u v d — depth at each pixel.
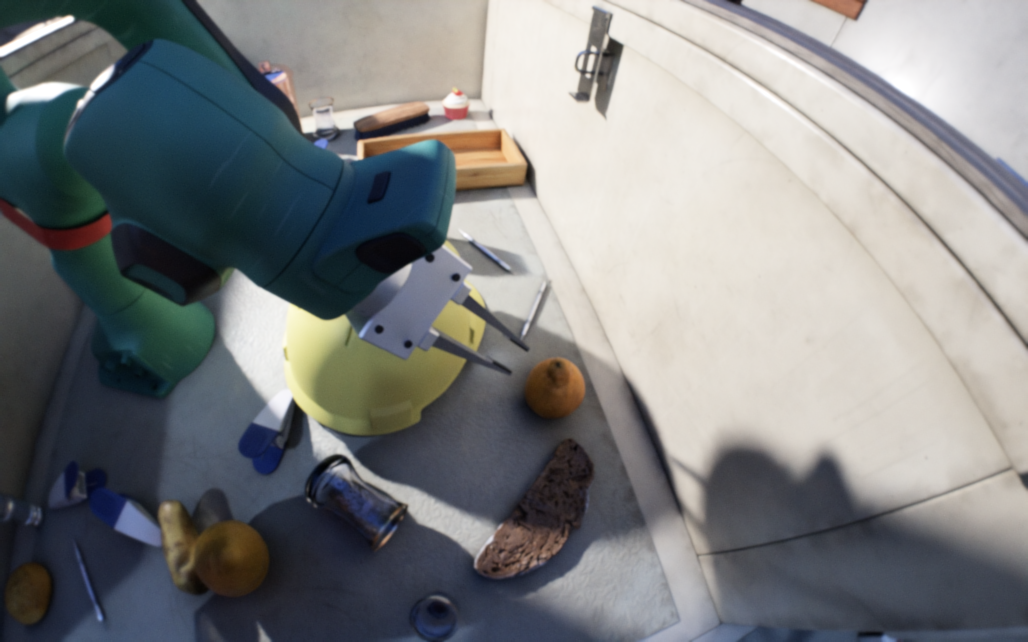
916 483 0.135
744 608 0.271
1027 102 0.188
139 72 0.099
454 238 0.623
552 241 0.640
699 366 0.346
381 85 0.879
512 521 0.363
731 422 0.305
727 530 0.307
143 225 0.146
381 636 0.287
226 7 0.590
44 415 0.345
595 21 0.359
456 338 0.400
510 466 0.412
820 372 0.210
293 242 0.167
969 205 0.095
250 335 0.480
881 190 0.139
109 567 0.262
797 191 0.210
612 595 0.327
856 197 0.155
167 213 0.130
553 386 0.405
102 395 0.386
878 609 0.142
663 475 0.414
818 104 0.163
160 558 0.287
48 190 0.176
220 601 0.277
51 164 0.166
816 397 0.214
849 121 0.147
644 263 0.418
